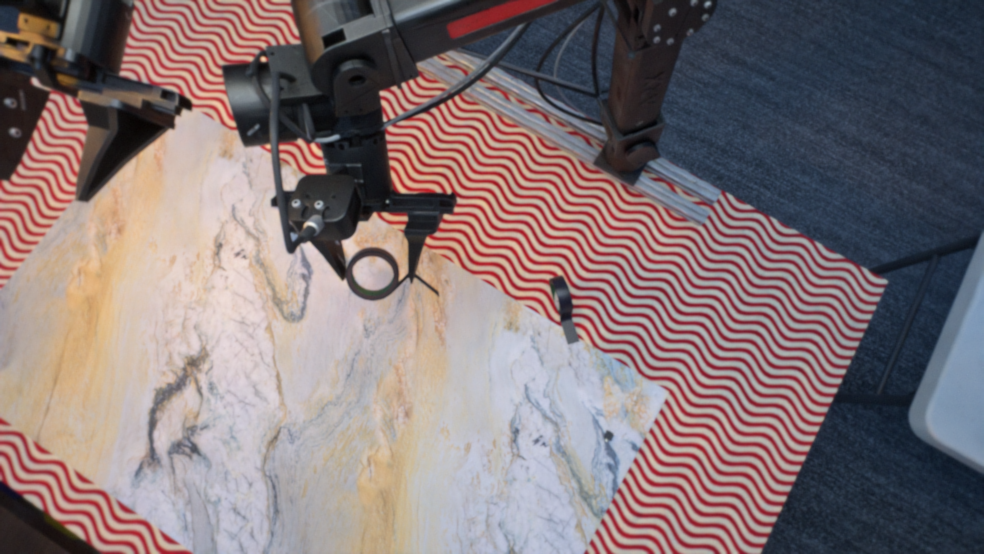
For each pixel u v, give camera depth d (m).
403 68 0.368
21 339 0.737
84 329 0.739
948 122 1.730
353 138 0.432
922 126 1.727
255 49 0.831
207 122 0.802
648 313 0.748
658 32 0.403
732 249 0.767
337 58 0.338
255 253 0.762
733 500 0.699
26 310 0.745
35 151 0.796
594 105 1.740
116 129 0.363
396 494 0.697
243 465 0.704
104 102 0.344
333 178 0.400
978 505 1.495
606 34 1.792
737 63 1.771
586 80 1.758
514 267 0.761
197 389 0.723
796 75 1.763
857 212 1.668
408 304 0.747
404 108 0.811
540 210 0.778
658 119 0.619
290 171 0.787
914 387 1.560
